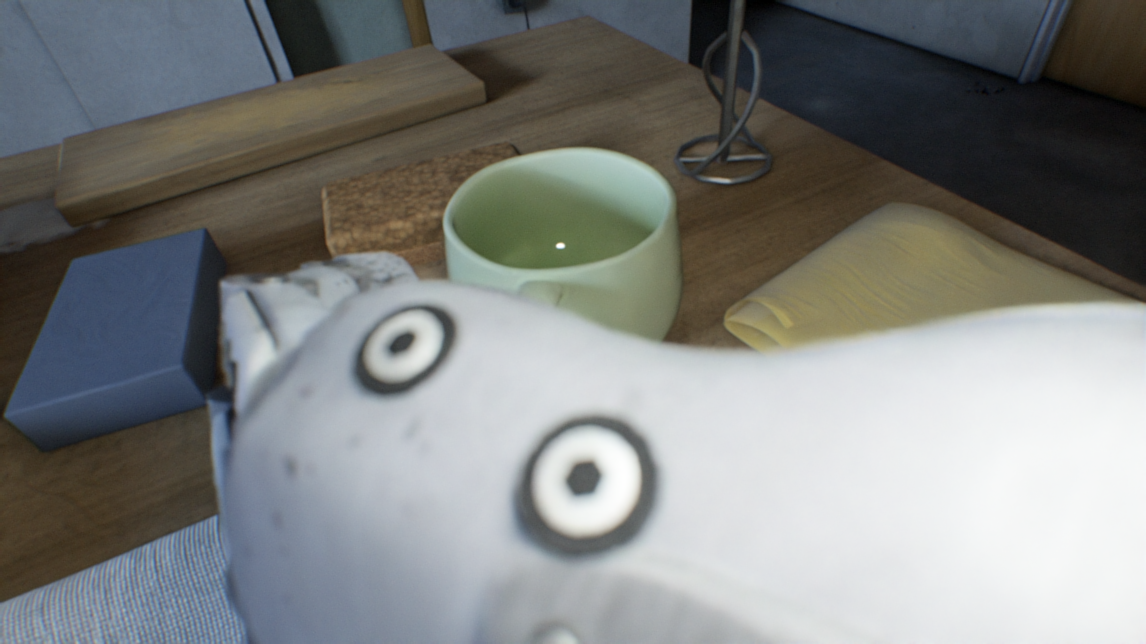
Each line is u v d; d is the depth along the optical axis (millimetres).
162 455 257
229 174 428
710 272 320
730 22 346
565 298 217
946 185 1732
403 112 467
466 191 261
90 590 197
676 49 2103
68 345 273
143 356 264
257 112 473
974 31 2255
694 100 478
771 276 314
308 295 80
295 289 82
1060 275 295
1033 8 2062
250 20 1444
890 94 2188
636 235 296
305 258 356
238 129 450
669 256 234
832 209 355
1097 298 280
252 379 56
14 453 263
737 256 329
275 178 431
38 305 340
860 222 329
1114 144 1831
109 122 1416
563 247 313
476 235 282
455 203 253
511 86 524
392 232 326
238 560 51
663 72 524
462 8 1699
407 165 370
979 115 2025
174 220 398
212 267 329
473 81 488
